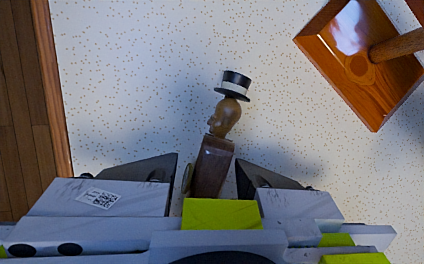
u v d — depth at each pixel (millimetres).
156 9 189
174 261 75
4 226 85
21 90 910
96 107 189
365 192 256
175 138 206
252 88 214
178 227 90
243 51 208
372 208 261
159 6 189
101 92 188
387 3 231
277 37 212
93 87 187
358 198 255
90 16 180
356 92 219
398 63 220
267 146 225
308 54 213
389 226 140
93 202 90
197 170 155
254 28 207
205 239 77
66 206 86
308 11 215
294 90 223
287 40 215
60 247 76
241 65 209
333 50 205
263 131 222
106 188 98
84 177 103
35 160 953
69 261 71
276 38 212
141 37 189
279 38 213
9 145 927
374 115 227
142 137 200
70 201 88
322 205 124
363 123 242
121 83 191
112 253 82
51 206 85
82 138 190
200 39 199
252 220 89
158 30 191
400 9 235
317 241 106
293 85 222
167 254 73
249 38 207
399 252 278
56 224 79
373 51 205
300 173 236
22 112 921
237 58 207
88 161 193
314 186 241
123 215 89
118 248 82
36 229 76
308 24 207
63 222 80
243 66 210
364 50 211
